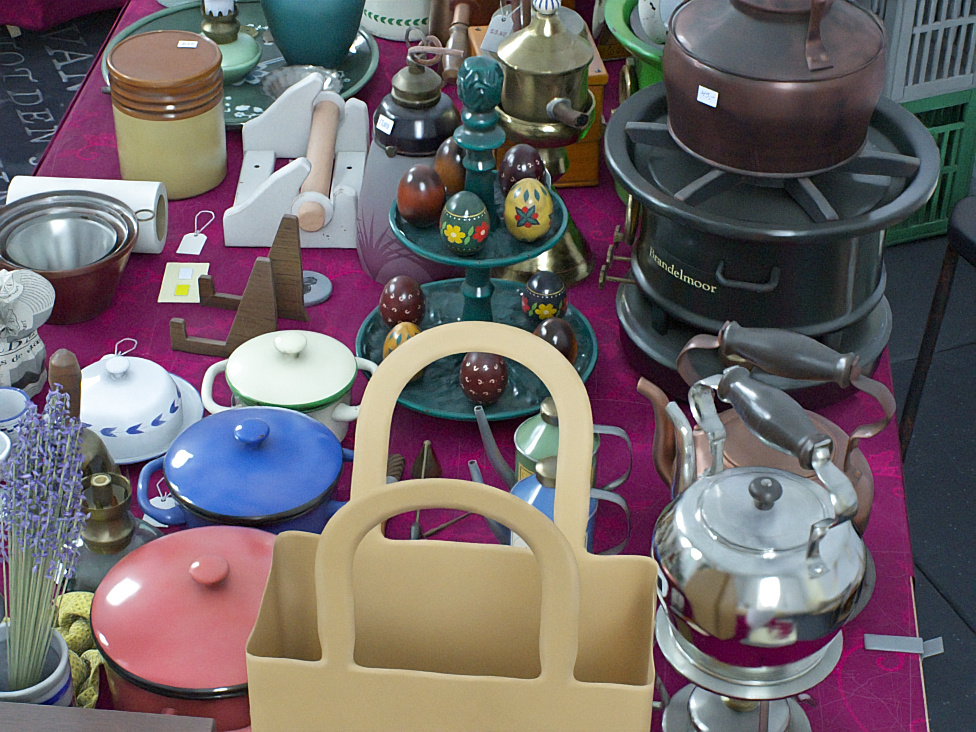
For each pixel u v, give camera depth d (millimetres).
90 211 1867
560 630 1072
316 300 1863
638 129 1702
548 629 1072
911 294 3266
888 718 1449
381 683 1107
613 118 1717
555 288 1751
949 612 2654
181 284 1887
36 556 1300
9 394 1650
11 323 1646
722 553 1264
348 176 2033
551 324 1693
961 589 2690
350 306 1866
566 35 1783
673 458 1518
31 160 3572
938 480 2878
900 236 3360
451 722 1119
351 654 1097
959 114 3373
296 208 1904
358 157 2065
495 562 1191
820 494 1312
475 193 1646
